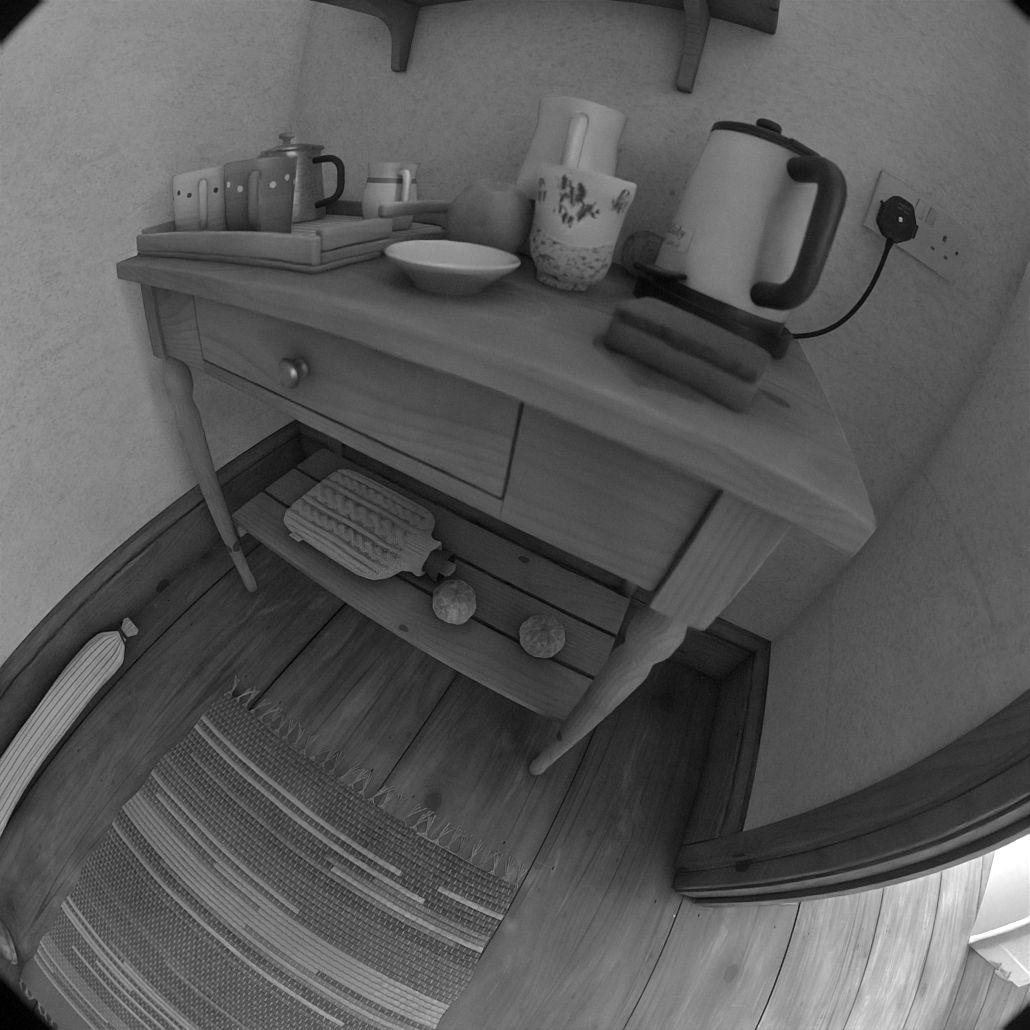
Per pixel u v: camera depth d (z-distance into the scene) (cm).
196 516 78.5
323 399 32.8
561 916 48.7
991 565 26.8
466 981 37.9
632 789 67.4
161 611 70.9
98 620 57.4
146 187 36.4
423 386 27.6
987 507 29.7
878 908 43.5
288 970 31.7
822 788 38.5
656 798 66.4
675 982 39.0
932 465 43.3
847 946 38.3
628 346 22.5
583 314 27.9
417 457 31.8
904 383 41.7
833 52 20.5
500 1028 31.7
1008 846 39.1
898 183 27.3
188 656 66.5
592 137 30.9
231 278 25.5
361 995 32.0
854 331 42.1
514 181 49.7
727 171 24.0
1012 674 18.9
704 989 37.2
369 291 24.9
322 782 57.9
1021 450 24.9
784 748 52.5
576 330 24.9
